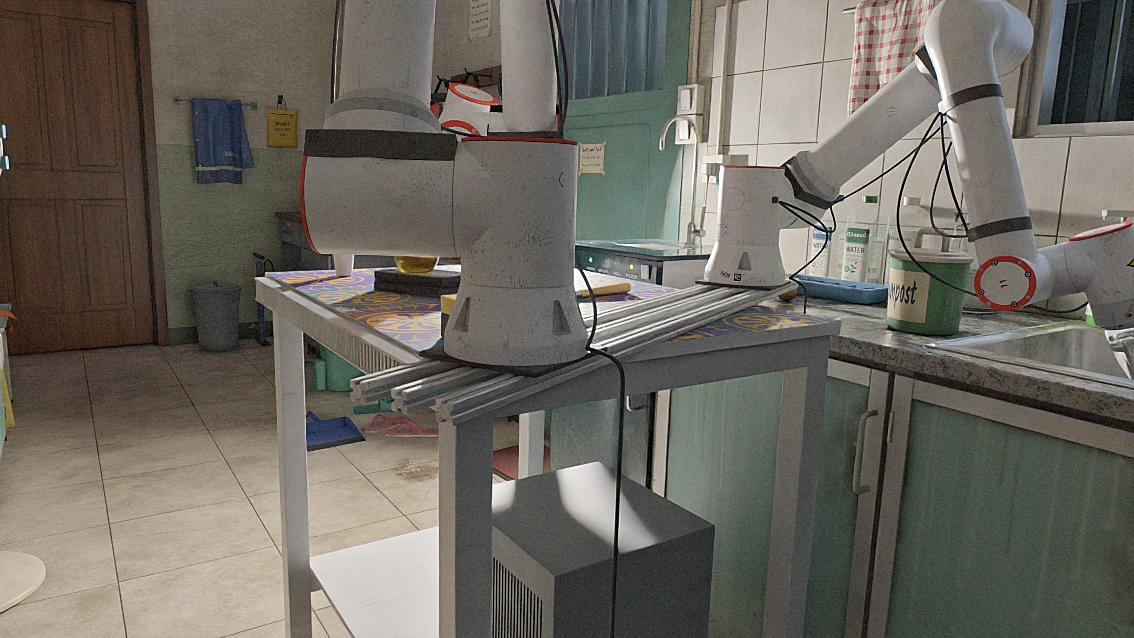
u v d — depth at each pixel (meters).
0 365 2.537
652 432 1.757
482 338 0.712
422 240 0.717
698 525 1.258
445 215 0.701
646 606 1.200
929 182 1.706
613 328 0.948
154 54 4.417
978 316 1.486
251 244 4.884
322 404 3.586
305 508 1.604
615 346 0.847
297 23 4.826
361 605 1.493
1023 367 1.053
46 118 4.257
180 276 4.682
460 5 3.567
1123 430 0.929
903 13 1.652
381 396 0.675
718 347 1.022
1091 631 0.979
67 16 4.226
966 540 1.110
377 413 3.475
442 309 0.946
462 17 3.559
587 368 0.796
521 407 0.871
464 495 0.848
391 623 1.436
